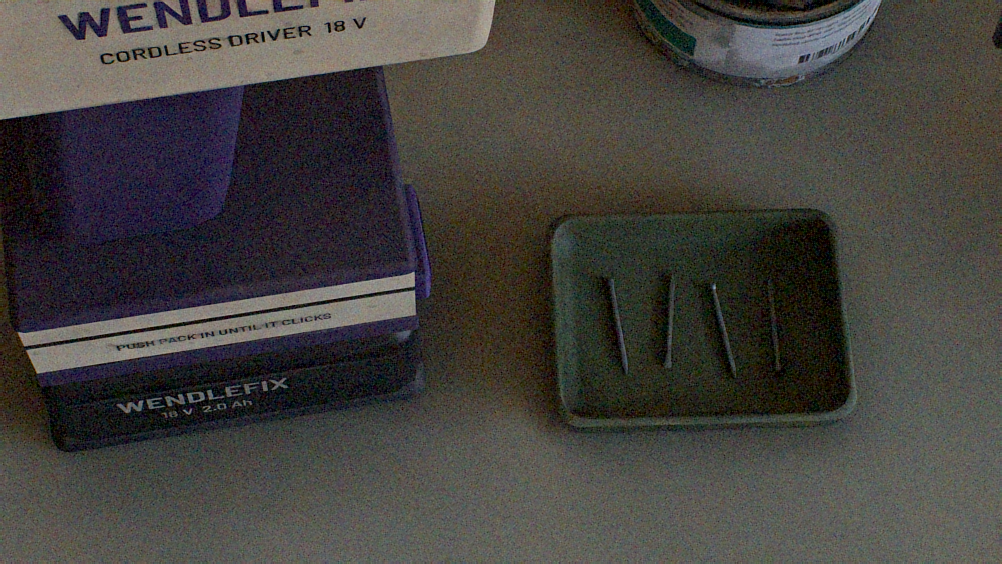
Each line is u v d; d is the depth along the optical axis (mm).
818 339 640
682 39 669
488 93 677
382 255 548
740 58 666
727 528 619
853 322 647
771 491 624
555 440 629
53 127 487
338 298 559
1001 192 667
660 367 635
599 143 671
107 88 450
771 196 664
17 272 544
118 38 433
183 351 572
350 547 613
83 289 542
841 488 625
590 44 686
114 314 541
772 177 667
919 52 688
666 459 627
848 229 660
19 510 615
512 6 691
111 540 612
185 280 544
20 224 549
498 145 669
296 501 619
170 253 547
